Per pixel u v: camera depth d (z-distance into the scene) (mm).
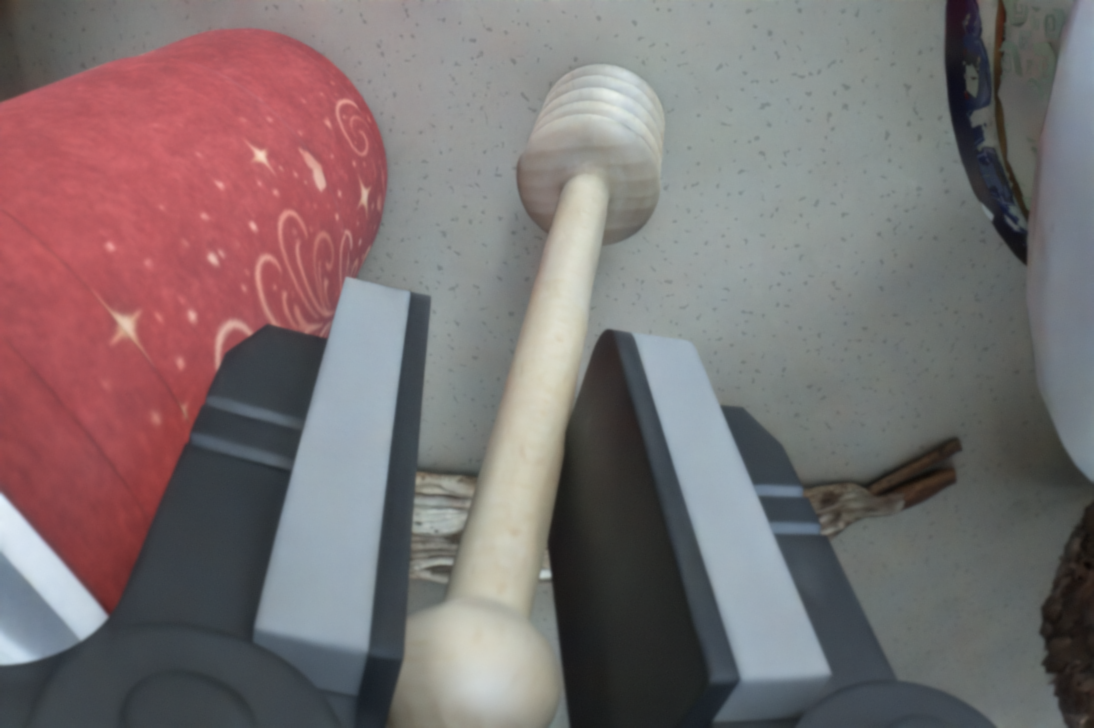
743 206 147
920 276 146
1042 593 164
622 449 55
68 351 61
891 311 148
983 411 152
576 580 55
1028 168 96
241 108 113
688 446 52
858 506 156
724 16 139
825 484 160
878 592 168
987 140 106
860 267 147
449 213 154
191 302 80
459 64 147
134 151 90
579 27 142
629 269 152
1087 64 59
